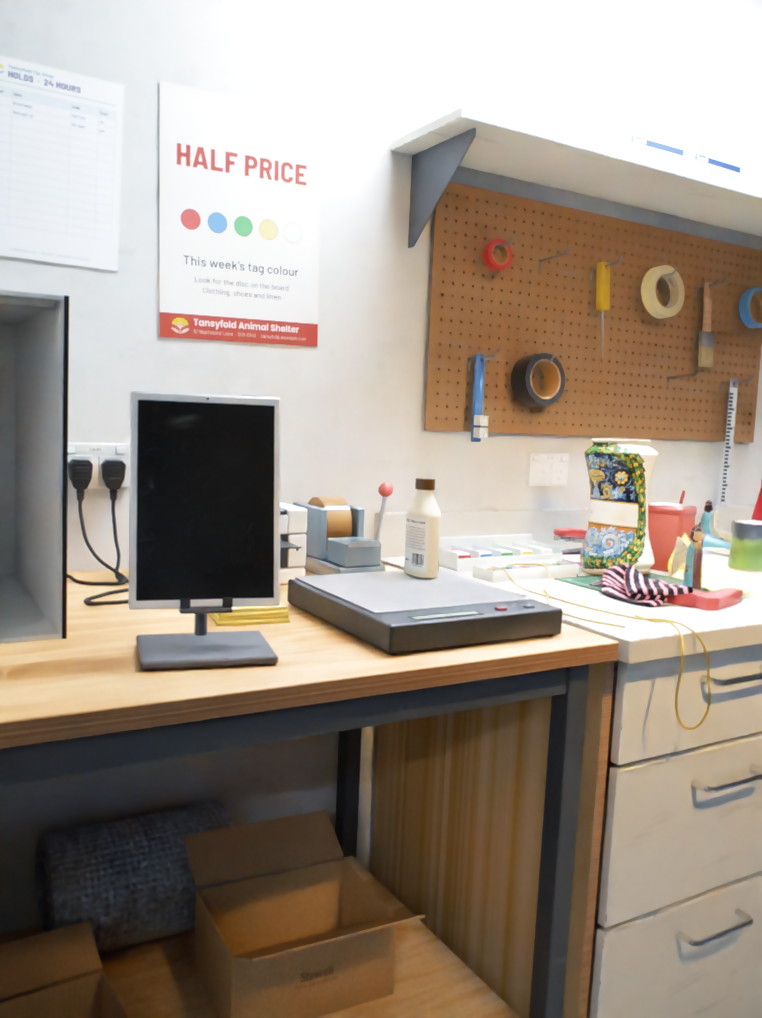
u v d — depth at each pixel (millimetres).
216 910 1357
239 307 1537
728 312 2167
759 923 1436
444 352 1746
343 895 1456
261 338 1565
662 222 2046
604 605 1355
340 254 1629
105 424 1444
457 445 1815
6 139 1317
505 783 1405
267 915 1400
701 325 2122
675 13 1996
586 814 1242
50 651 968
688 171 1738
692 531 1479
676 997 1343
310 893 1432
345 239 1631
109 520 1465
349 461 1688
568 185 1840
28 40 1319
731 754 1342
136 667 924
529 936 1356
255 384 1572
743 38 2121
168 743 865
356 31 1594
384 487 1463
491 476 1869
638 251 1987
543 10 1804
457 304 1749
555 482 1952
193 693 848
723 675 1310
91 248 1399
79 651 974
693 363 2122
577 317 1915
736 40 2109
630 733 1218
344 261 1635
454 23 1698
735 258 2159
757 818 1397
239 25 1483
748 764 1368
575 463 1989
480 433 1735
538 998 1193
